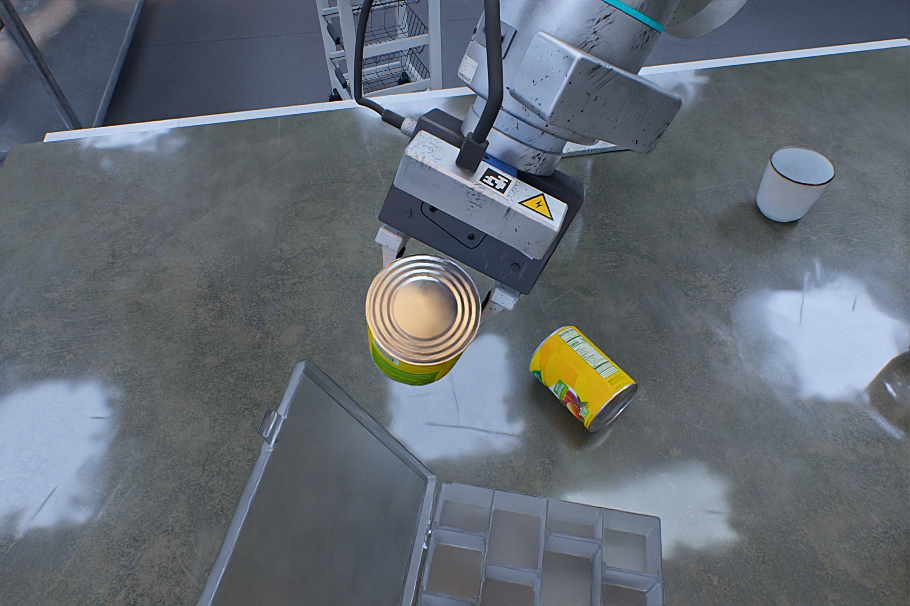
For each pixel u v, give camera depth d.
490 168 0.322
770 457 0.682
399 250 0.418
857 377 0.747
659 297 0.829
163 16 2.984
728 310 0.814
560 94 0.296
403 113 1.106
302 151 1.038
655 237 0.902
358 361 0.768
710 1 0.431
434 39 2.051
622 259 0.874
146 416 0.721
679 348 0.776
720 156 1.020
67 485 0.669
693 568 0.609
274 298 0.834
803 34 2.820
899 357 0.765
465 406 0.726
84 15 2.368
